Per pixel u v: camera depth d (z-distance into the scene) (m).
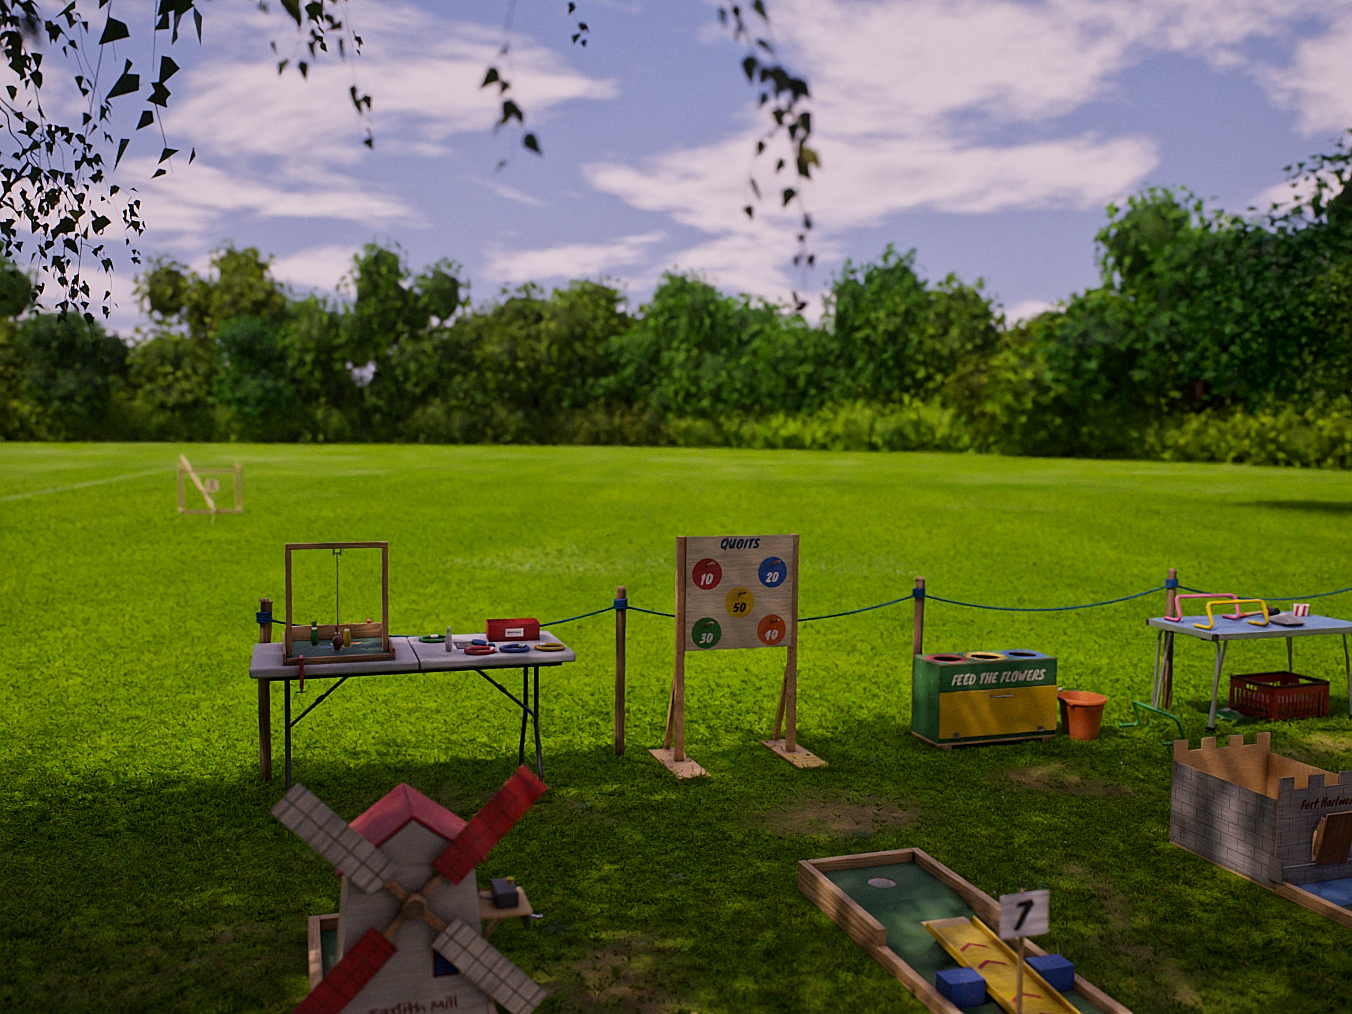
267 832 5.205
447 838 3.209
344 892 3.278
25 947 4.039
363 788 5.852
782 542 6.416
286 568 5.452
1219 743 6.874
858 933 4.130
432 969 3.222
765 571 6.396
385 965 3.182
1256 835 4.719
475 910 3.249
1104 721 7.372
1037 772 6.248
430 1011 3.228
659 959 3.998
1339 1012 3.679
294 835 5.171
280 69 2.658
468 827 3.187
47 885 4.583
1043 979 3.700
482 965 3.225
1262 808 4.688
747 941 4.146
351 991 3.118
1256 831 4.719
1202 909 4.466
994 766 6.352
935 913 4.288
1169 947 4.132
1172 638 7.590
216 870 4.755
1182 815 5.113
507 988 3.251
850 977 3.880
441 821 3.324
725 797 5.768
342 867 3.090
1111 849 5.101
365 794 5.757
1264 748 5.317
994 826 5.384
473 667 5.590
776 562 6.337
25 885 4.581
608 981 3.835
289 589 5.462
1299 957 4.064
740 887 4.635
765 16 2.142
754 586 6.381
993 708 6.717
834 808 5.617
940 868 4.562
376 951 3.132
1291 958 4.055
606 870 4.799
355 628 5.950
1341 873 4.738
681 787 5.922
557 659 5.664
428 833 3.195
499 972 3.241
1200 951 4.103
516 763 6.316
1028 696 6.785
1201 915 4.410
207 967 3.904
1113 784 6.048
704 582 6.290
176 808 5.518
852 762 6.401
